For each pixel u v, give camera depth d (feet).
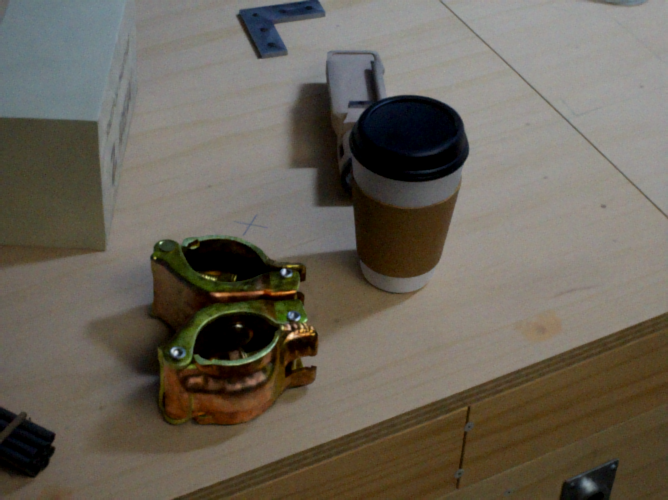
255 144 3.275
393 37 3.611
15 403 2.682
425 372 2.789
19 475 2.559
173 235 3.041
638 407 3.106
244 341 2.726
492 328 2.883
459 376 2.785
